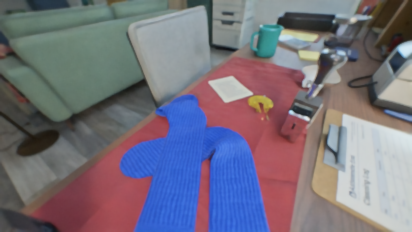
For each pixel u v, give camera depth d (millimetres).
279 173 230
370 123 303
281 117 323
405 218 182
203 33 665
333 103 359
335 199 200
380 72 373
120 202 202
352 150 256
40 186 951
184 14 539
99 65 1242
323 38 756
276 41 536
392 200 197
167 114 305
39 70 967
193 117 319
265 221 181
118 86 1448
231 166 235
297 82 433
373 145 263
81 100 1225
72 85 1139
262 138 281
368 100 366
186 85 637
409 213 186
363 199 199
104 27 1184
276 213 190
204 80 448
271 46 544
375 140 271
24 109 1538
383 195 202
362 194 203
